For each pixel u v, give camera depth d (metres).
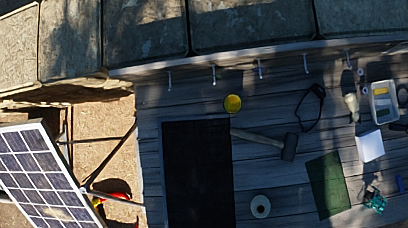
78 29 1.149
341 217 1.137
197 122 1.247
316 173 1.160
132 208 2.173
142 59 1.102
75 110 2.282
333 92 1.166
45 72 1.169
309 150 1.172
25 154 1.243
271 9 1.031
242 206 1.204
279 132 1.194
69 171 1.294
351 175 1.139
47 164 1.265
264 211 1.111
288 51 0.923
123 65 1.120
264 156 1.199
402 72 1.117
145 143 1.278
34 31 1.197
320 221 1.151
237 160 1.229
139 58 1.100
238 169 1.213
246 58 0.972
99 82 1.412
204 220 1.224
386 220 1.101
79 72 1.145
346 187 1.131
